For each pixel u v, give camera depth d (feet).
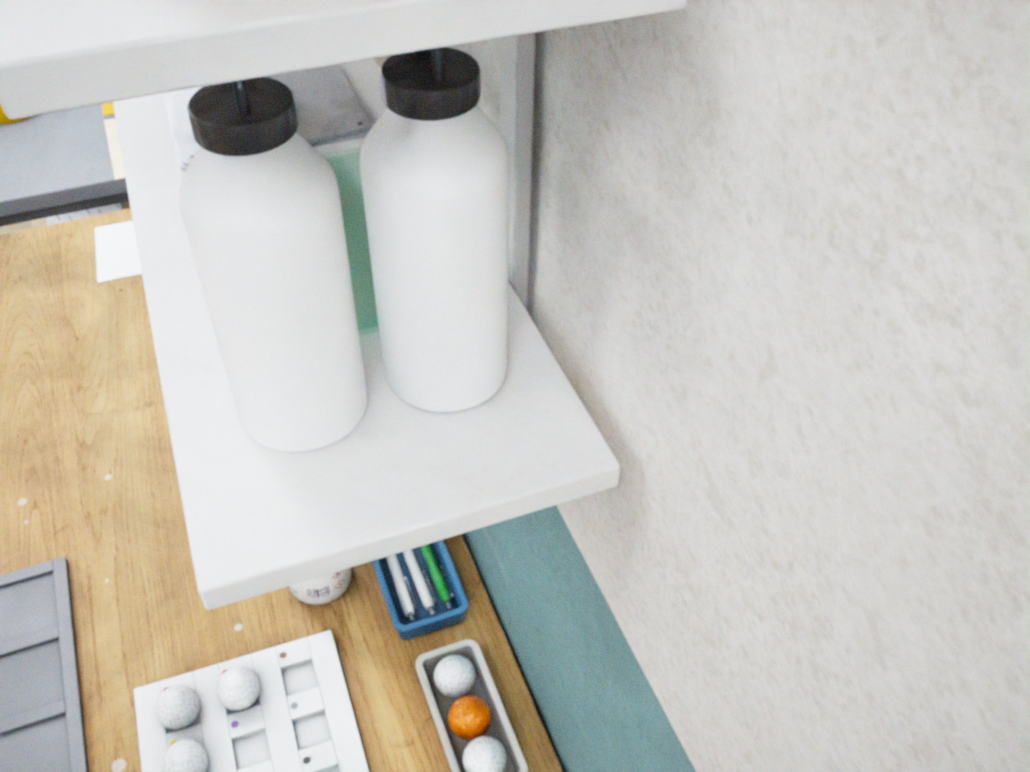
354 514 1.603
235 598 1.535
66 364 4.283
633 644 2.068
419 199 1.428
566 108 1.664
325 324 1.522
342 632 3.350
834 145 1.003
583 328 1.865
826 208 1.044
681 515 1.641
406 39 0.994
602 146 1.562
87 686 3.185
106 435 3.985
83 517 3.682
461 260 1.519
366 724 3.111
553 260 1.929
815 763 1.399
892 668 1.146
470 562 3.567
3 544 3.586
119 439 3.970
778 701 1.465
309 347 1.528
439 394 1.727
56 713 3.084
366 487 1.644
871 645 1.178
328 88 2.599
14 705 3.117
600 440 1.729
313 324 1.503
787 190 1.104
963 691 1.027
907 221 0.927
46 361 4.295
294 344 1.510
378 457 1.693
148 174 2.323
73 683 3.160
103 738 3.058
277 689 3.151
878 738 1.216
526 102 1.746
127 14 0.936
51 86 0.892
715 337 1.362
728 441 1.406
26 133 5.567
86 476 3.827
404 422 1.753
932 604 1.041
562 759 3.051
